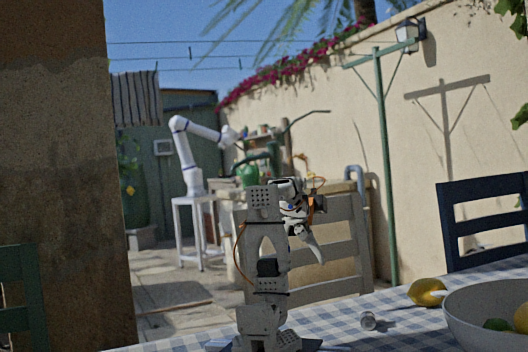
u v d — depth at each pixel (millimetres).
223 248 5144
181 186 7384
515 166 2589
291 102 5175
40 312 1004
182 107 7288
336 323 924
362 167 4042
